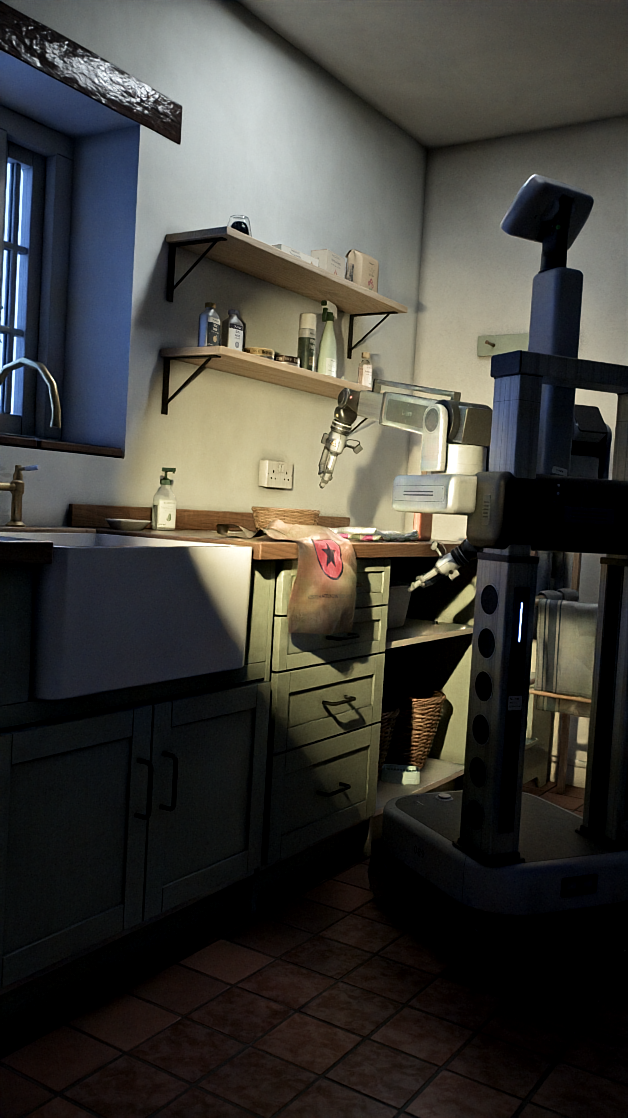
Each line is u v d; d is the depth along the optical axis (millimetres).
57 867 1799
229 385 3076
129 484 2732
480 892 2115
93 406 2771
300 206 3329
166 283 2798
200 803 2143
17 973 1728
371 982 2086
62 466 2520
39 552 1667
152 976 2060
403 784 3158
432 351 4069
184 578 1999
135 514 2735
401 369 4021
